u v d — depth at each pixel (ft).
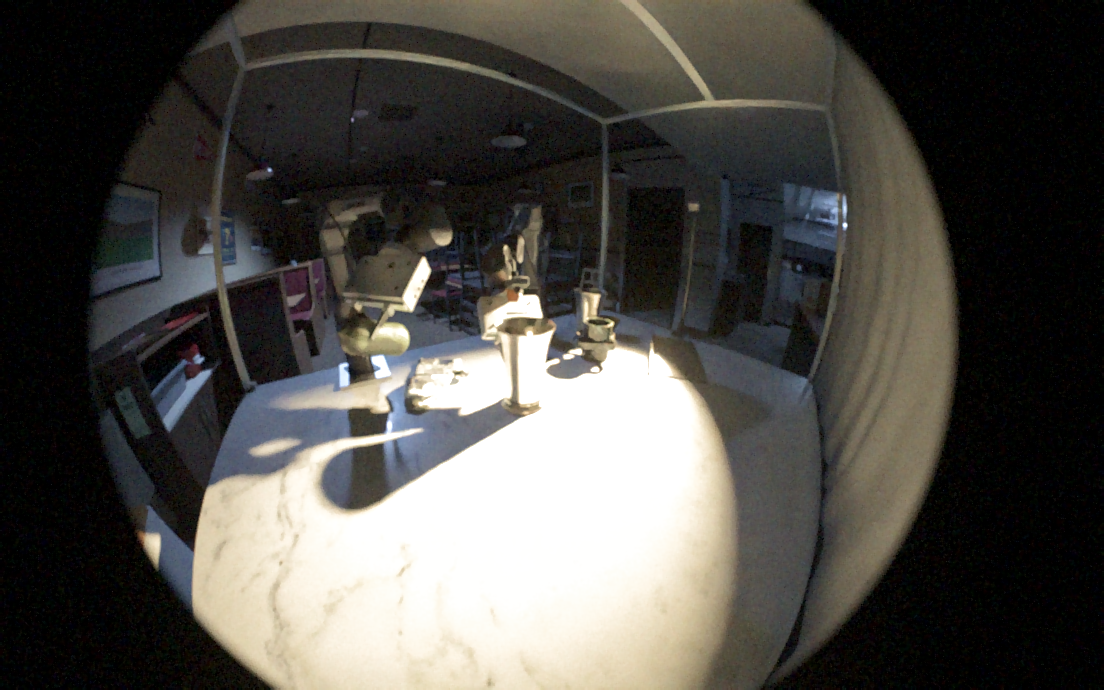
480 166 16.970
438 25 1.959
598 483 1.106
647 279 14.756
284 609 0.266
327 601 0.397
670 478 1.071
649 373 2.152
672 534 0.766
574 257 13.947
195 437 1.740
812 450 0.908
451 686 0.226
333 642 0.248
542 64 5.022
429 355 2.461
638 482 1.082
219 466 0.703
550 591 0.608
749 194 11.669
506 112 8.478
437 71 5.057
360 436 1.322
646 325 3.445
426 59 1.540
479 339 2.882
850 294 1.021
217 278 1.126
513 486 1.106
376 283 1.179
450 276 8.181
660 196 15.009
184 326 1.992
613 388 1.943
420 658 0.308
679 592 0.504
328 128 6.814
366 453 1.202
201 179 2.693
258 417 1.232
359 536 0.725
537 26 2.164
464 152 13.557
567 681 0.259
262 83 2.327
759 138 3.774
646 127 8.478
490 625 0.473
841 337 1.144
